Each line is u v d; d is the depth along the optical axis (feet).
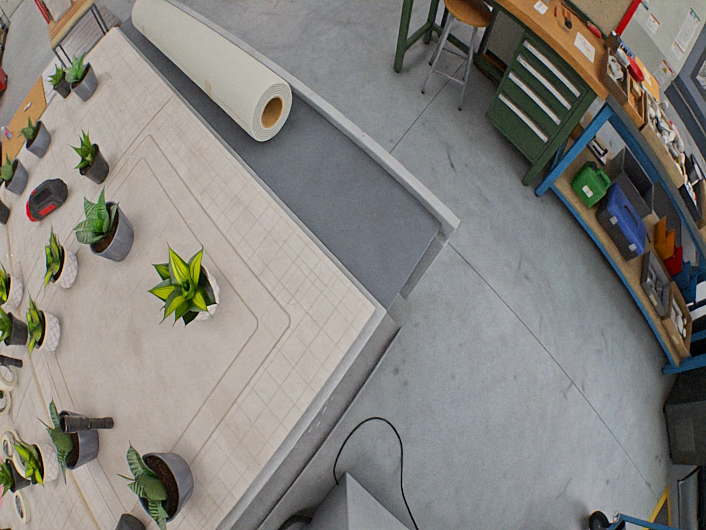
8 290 2.024
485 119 6.170
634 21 4.771
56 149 2.804
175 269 1.991
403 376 4.694
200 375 2.144
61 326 2.164
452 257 5.248
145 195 2.567
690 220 2.571
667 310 4.126
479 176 5.732
